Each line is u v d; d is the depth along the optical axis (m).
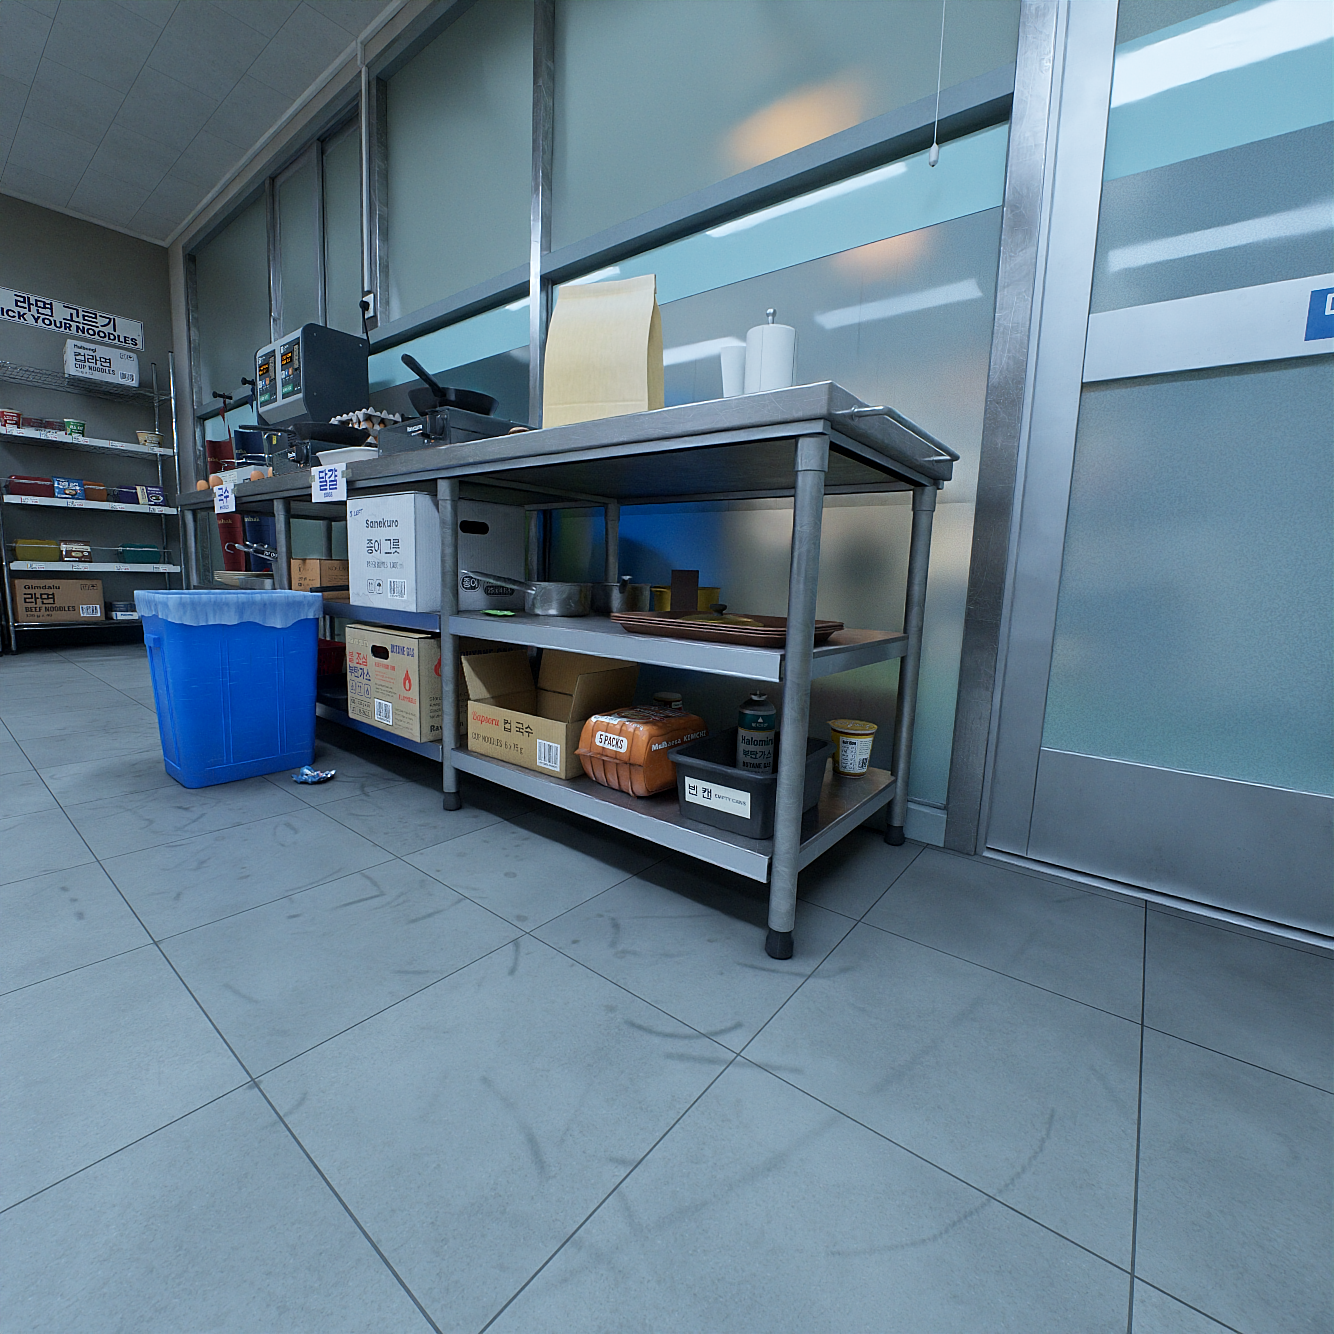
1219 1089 0.727
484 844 1.331
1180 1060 0.772
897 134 1.317
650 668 2.177
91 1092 0.670
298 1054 0.739
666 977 0.912
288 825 1.387
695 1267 0.524
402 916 1.045
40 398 3.829
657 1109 0.683
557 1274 0.515
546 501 1.979
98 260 3.961
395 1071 0.721
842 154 1.392
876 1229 0.560
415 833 1.372
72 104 2.902
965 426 4.346
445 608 1.439
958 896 1.175
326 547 2.990
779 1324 0.484
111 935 0.954
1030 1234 0.557
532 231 2.024
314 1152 0.615
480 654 1.507
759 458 1.135
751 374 1.273
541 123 1.959
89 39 2.523
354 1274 0.507
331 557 3.012
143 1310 0.472
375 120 2.539
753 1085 0.720
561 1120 0.665
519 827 1.425
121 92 2.825
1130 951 1.008
